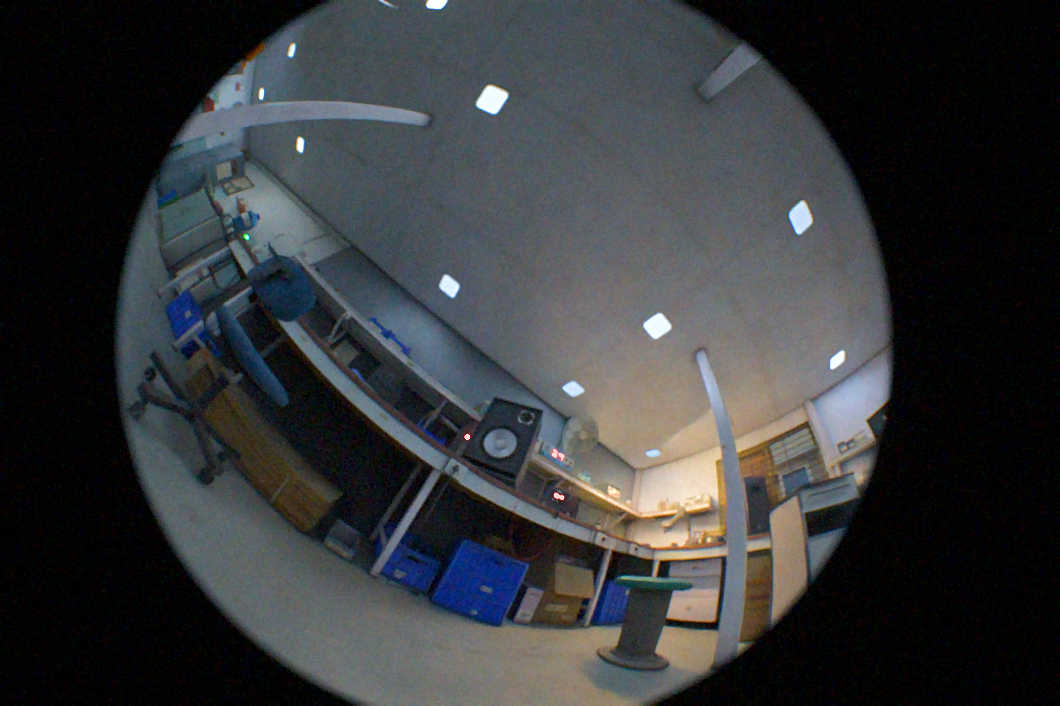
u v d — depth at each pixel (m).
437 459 1.115
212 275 1.078
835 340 0.722
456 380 2.444
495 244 1.900
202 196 0.860
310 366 1.538
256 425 0.690
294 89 1.062
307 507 0.620
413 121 1.182
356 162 1.749
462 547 0.918
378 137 1.501
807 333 0.930
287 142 1.710
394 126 1.395
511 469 1.341
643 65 0.571
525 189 1.505
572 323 2.089
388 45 0.766
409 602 0.550
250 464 0.546
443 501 1.699
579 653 0.407
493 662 0.290
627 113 0.866
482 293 2.285
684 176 0.971
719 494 1.693
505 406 1.753
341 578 0.437
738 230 0.968
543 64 0.795
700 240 1.174
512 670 0.258
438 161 1.553
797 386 1.184
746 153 0.619
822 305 0.733
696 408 2.012
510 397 2.699
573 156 1.218
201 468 0.239
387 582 0.600
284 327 0.958
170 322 0.469
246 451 0.558
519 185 1.500
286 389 1.420
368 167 1.760
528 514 1.174
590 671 0.256
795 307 0.931
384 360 2.075
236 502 0.320
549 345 2.355
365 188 1.945
